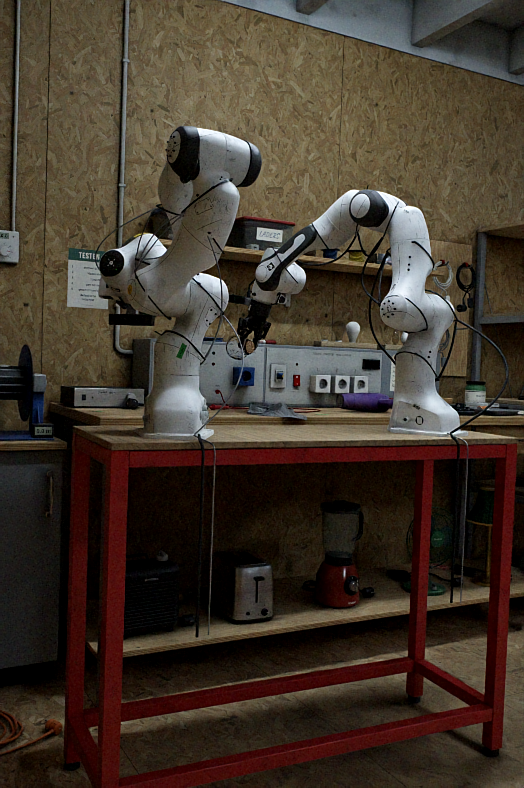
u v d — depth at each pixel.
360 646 2.849
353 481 3.354
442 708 2.355
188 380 1.778
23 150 2.632
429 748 2.104
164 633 2.437
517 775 1.980
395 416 2.085
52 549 2.382
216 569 2.672
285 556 3.211
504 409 3.024
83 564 1.907
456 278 3.489
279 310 3.135
